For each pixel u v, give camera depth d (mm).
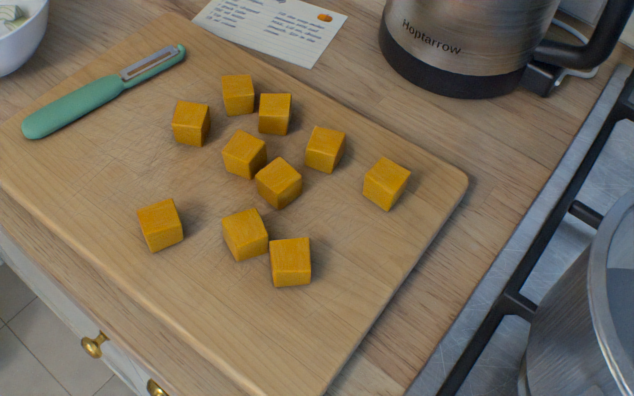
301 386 350
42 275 873
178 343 386
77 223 415
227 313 377
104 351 1028
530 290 414
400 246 414
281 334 370
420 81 538
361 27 602
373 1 631
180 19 564
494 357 382
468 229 452
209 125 471
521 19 463
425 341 394
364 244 414
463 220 457
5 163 446
